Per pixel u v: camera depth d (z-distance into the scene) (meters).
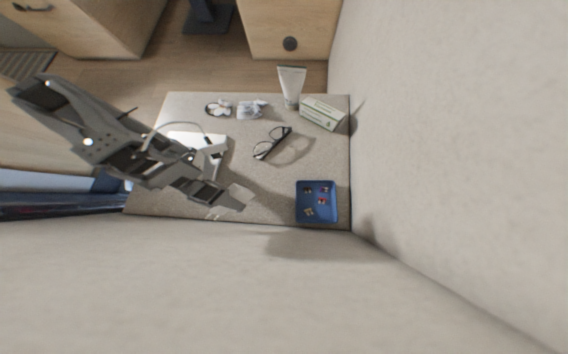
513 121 0.099
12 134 0.578
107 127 0.153
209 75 0.955
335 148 0.400
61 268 0.124
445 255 0.133
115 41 0.894
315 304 0.100
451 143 0.137
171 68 0.988
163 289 0.106
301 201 0.365
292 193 0.374
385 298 0.111
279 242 0.231
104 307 0.087
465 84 0.130
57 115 0.188
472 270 0.113
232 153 0.412
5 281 0.104
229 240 0.225
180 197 0.386
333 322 0.087
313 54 0.910
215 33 1.043
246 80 0.929
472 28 0.129
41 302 0.088
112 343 0.067
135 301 0.093
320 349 0.071
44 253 0.148
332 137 0.409
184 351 0.066
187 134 0.420
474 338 0.082
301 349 0.070
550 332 0.078
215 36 1.048
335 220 0.341
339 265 0.163
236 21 1.078
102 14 0.819
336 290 0.118
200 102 0.463
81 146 0.150
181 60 1.003
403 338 0.079
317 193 0.368
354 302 0.105
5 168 0.570
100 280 0.111
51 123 0.157
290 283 0.123
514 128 0.098
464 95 0.130
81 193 0.745
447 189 0.137
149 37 1.072
